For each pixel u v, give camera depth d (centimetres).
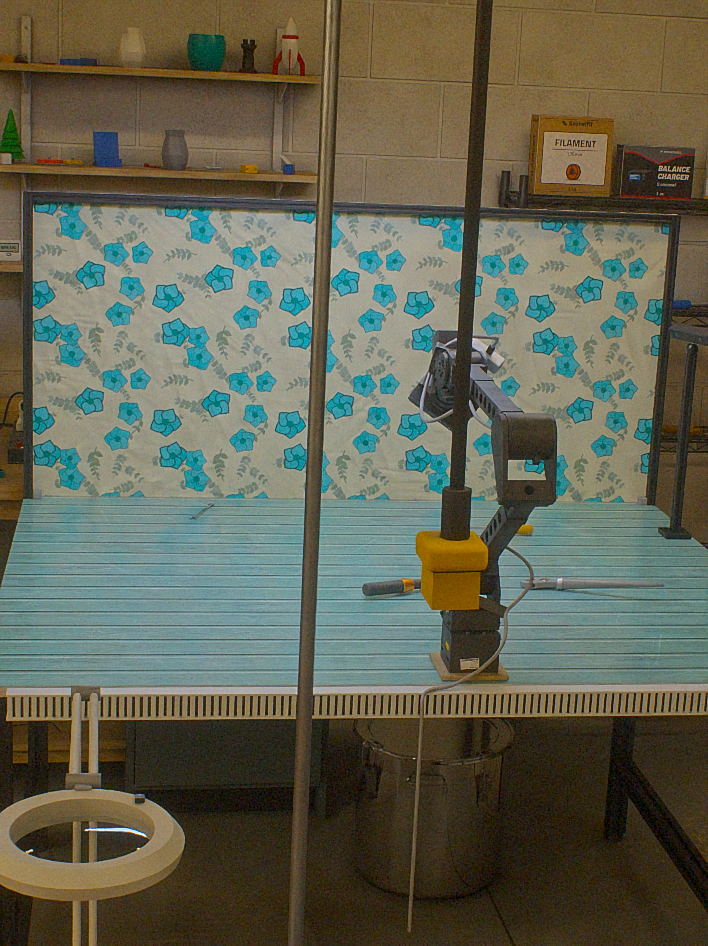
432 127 440.5
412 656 280.5
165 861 135.8
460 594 96.3
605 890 382.1
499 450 240.8
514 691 267.2
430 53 435.6
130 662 271.3
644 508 388.2
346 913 366.1
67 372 366.9
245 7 425.4
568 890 381.3
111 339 366.5
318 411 175.6
